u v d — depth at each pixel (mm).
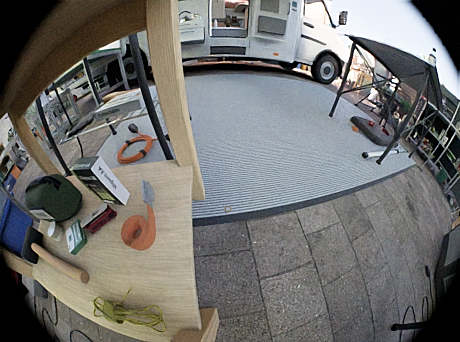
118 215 203
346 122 922
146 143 603
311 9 2499
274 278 270
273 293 244
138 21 86
